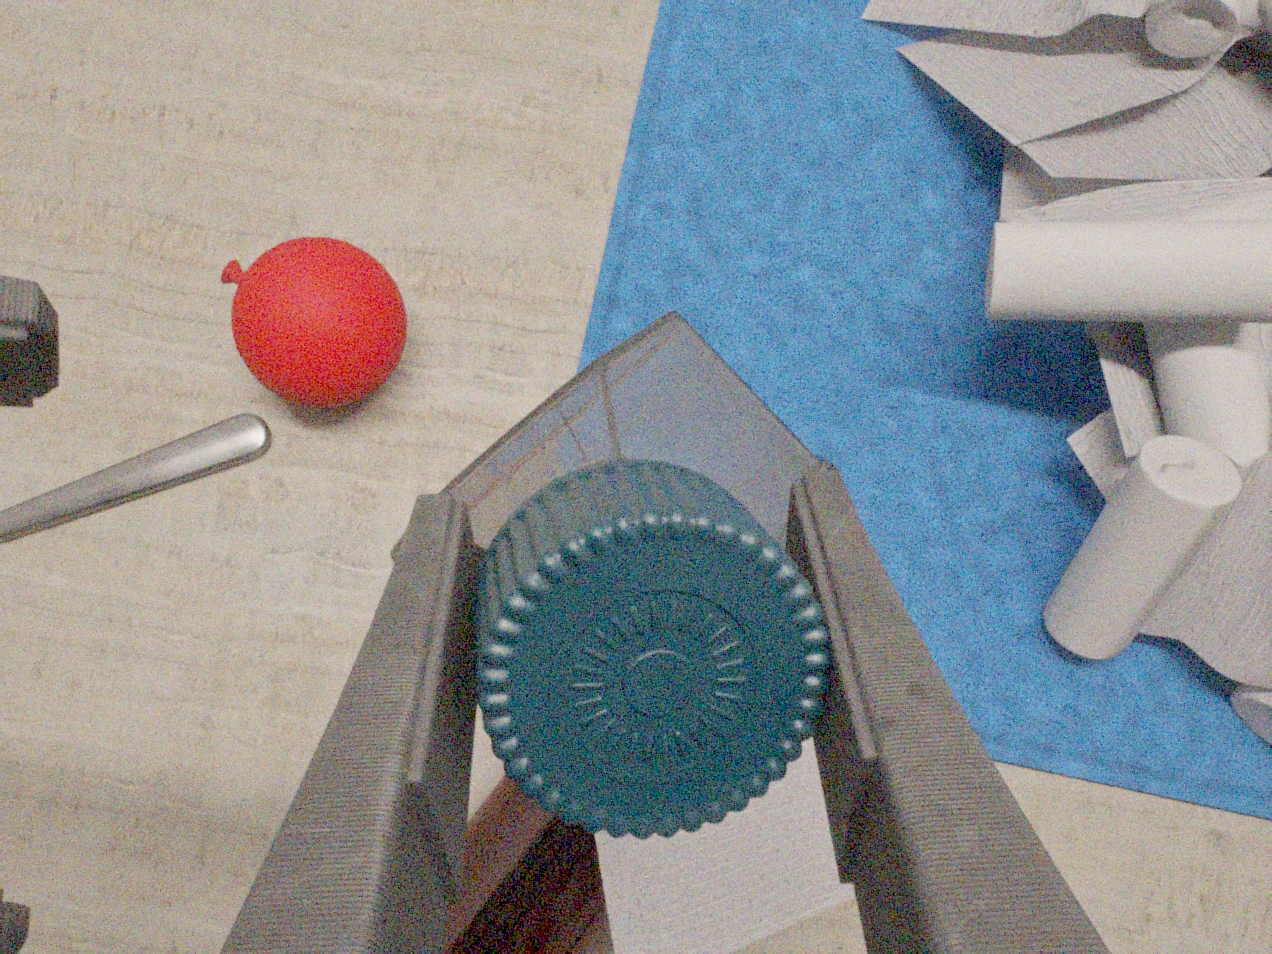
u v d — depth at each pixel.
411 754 0.073
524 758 0.078
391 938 0.065
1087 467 0.360
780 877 0.318
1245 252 0.294
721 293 0.397
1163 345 0.334
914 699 0.074
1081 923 0.060
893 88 0.422
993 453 0.391
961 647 0.375
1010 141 0.403
